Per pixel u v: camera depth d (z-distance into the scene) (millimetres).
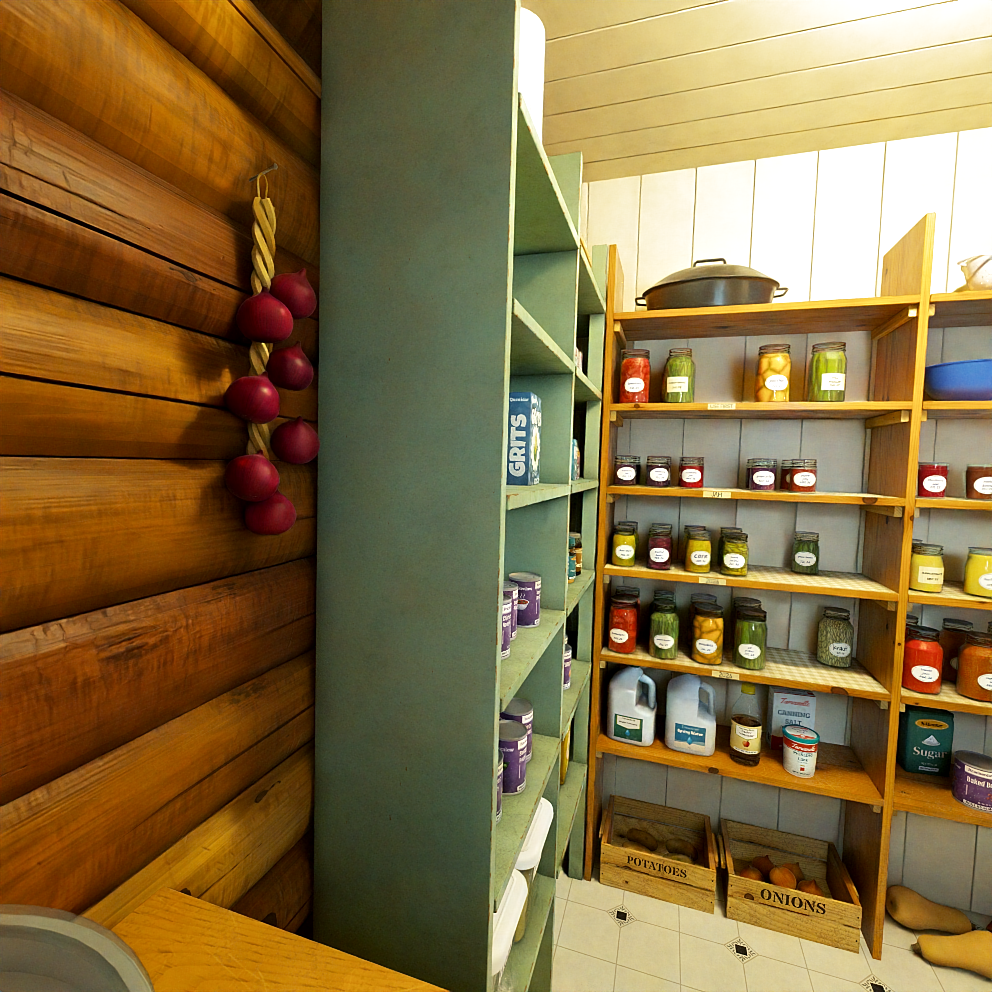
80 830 503
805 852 1791
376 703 791
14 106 436
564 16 1227
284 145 739
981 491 1409
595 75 1409
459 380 727
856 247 1691
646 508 1929
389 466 767
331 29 765
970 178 1592
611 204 1921
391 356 758
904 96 1454
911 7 1176
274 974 486
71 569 483
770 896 1579
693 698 1669
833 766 1632
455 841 760
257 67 676
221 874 670
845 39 1268
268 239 658
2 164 421
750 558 1828
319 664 820
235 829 698
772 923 1582
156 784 577
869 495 1546
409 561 764
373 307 763
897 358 1524
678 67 1372
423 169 730
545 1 1188
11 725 445
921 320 1400
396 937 799
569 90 1468
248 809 724
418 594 761
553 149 1745
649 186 1877
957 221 1607
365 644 793
